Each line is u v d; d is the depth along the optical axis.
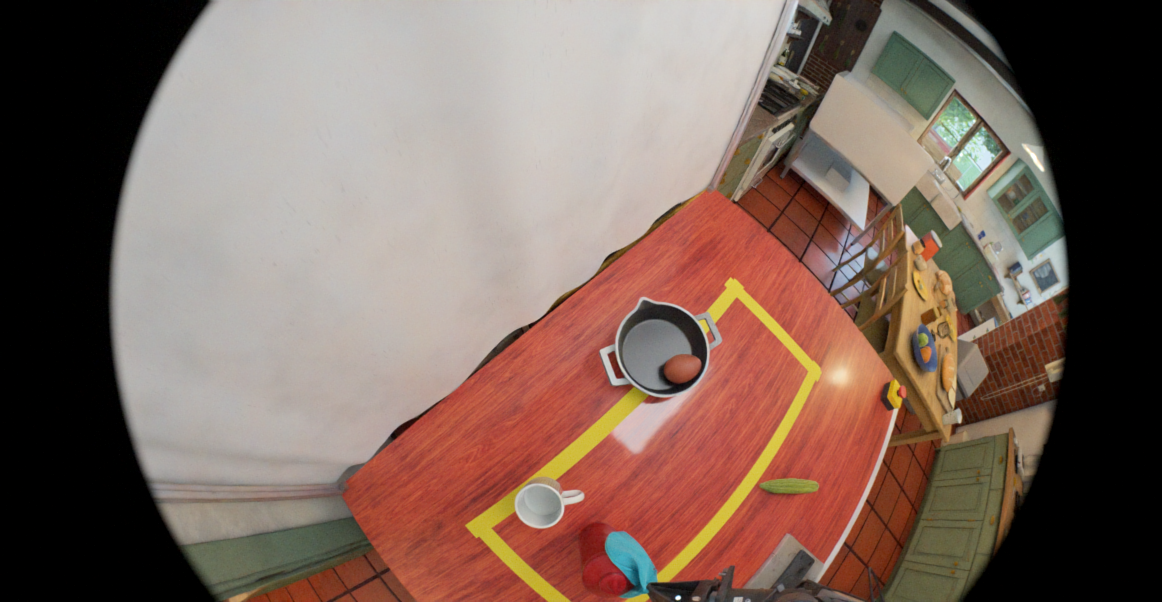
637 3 0.209
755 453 0.536
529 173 0.318
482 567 0.399
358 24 0.091
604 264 0.864
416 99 0.172
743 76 0.488
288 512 0.341
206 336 0.100
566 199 0.425
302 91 0.093
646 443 0.546
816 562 0.373
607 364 0.554
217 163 0.064
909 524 0.916
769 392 0.600
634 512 0.480
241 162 0.080
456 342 0.470
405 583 0.345
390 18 0.104
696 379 0.562
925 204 2.003
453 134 0.221
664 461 0.530
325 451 0.329
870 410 0.571
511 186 0.312
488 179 0.286
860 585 0.771
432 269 0.325
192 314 0.082
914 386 0.778
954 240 1.764
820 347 0.658
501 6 0.142
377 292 0.265
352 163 0.164
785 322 0.686
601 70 0.272
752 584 0.371
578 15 0.196
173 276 0.059
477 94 0.199
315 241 0.170
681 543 0.446
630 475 0.515
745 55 0.427
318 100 0.107
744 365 0.629
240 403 0.154
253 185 0.097
